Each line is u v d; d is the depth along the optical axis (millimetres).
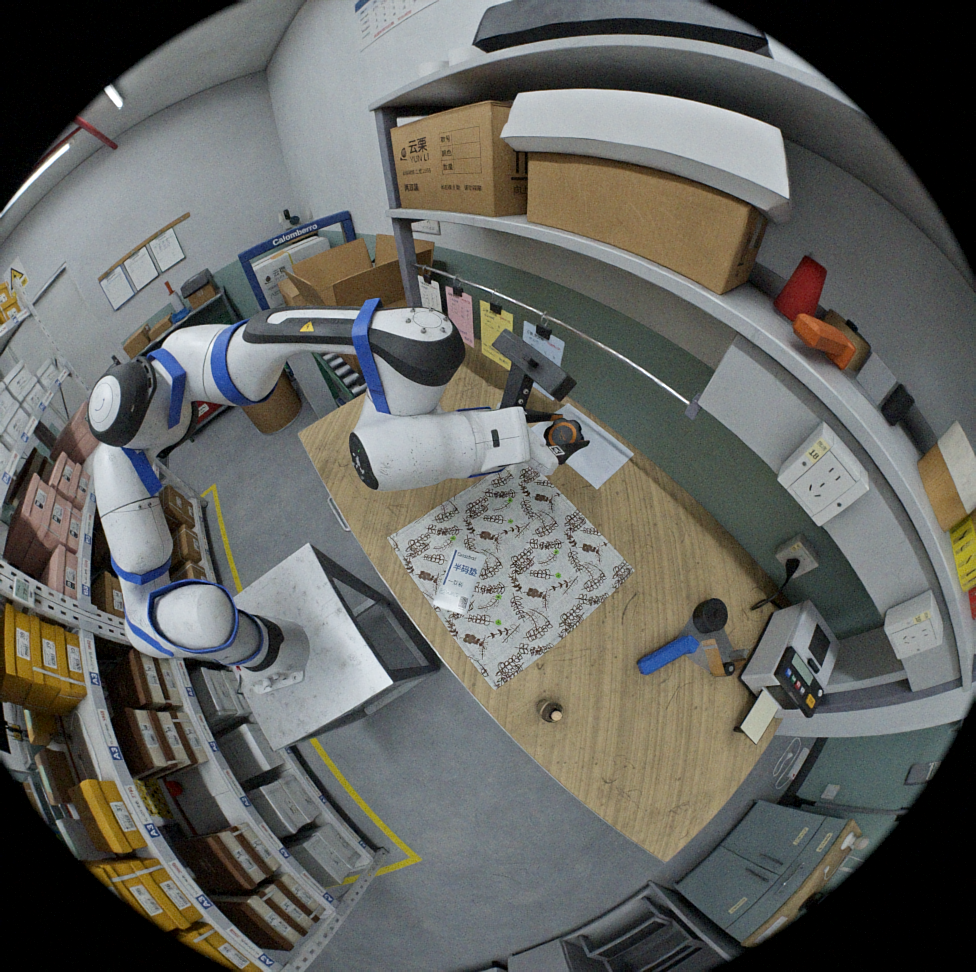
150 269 1041
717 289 221
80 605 360
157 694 502
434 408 388
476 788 883
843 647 316
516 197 358
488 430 359
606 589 576
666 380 571
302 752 941
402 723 1053
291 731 482
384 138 351
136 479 263
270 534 1546
